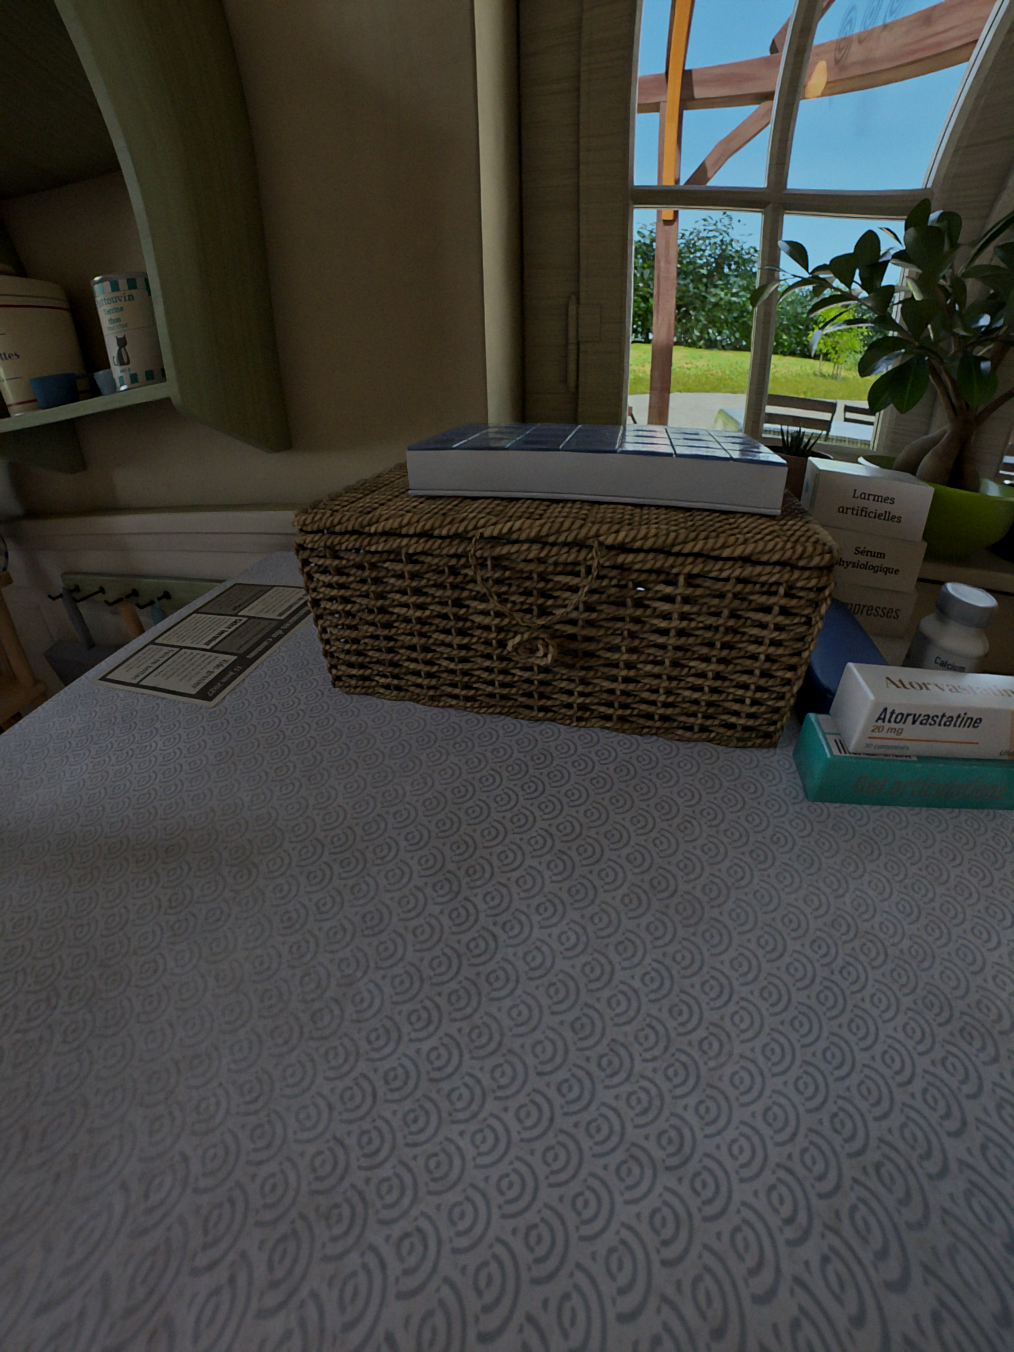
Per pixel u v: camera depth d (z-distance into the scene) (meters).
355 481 0.606
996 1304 0.104
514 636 0.297
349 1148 0.134
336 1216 0.117
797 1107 0.138
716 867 0.230
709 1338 0.098
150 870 0.227
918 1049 0.146
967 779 0.232
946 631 0.281
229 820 0.259
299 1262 0.108
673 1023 0.170
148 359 0.431
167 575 0.737
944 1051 0.144
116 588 0.764
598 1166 0.129
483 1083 0.155
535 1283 0.105
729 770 0.285
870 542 0.378
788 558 0.231
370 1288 0.105
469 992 0.185
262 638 0.431
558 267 0.562
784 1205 0.116
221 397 0.473
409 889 0.226
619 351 0.589
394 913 0.215
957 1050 0.144
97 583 0.771
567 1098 0.149
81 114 0.375
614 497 0.288
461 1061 0.161
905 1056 0.145
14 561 0.838
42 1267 0.110
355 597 0.312
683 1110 0.142
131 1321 0.103
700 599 0.257
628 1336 0.098
